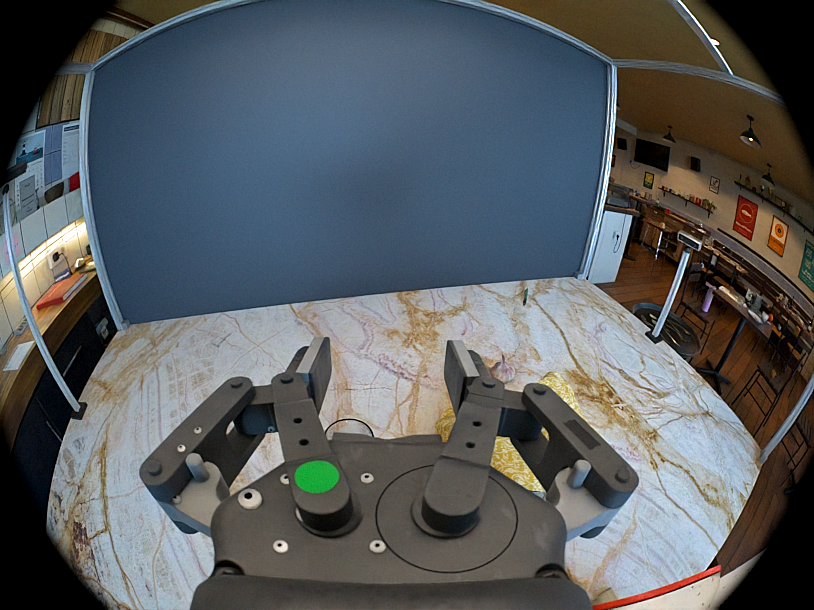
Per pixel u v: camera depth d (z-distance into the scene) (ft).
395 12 1.703
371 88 2.103
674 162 12.667
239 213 2.350
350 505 0.169
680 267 2.197
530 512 0.179
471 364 0.403
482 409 0.277
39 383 1.050
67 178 1.838
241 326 2.589
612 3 2.430
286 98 1.948
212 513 0.166
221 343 2.353
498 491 0.202
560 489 0.218
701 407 1.716
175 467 0.174
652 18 2.119
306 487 0.168
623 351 2.468
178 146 1.809
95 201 1.619
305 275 2.860
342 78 1.987
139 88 1.277
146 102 1.409
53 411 1.196
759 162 5.045
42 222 1.124
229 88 1.714
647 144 14.171
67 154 1.631
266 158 2.181
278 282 2.811
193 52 1.346
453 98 2.314
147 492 1.046
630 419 1.763
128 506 0.892
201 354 2.200
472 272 3.381
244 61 1.616
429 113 2.351
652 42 3.152
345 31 1.726
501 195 2.973
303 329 2.612
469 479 0.186
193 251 2.361
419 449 0.250
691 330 3.159
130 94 1.256
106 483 0.928
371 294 3.178
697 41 1.726
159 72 1.295
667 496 1.138
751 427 3.552
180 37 1.170
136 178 1.761
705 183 10.688
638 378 2.135
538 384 0.340
